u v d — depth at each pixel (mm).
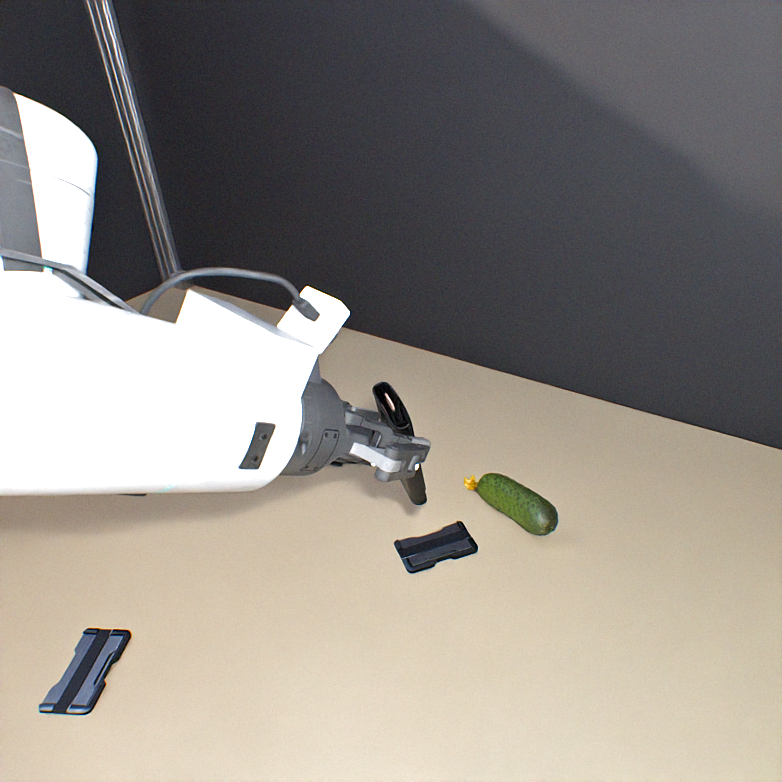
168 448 321
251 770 624
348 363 1269
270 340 356
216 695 690
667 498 906
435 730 646
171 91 1352
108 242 1498
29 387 260
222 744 646
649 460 976
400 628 748
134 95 1413
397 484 959
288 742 644
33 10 1246
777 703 655
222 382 346
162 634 759
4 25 1213
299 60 1135
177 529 904
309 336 417
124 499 963
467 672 697
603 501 907
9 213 340
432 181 1100
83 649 741
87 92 1368
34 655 745
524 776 606
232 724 663
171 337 333
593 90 888
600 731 638
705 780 597
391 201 1168
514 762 617
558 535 857
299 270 1395
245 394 358
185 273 372
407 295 1255
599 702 663
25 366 260
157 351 317
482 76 965
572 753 622
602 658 704
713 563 806
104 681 705
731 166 839
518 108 958
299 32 1108
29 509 956
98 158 1425
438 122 1041
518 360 1179
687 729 636
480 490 903
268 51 1164
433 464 994
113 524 919
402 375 1221
